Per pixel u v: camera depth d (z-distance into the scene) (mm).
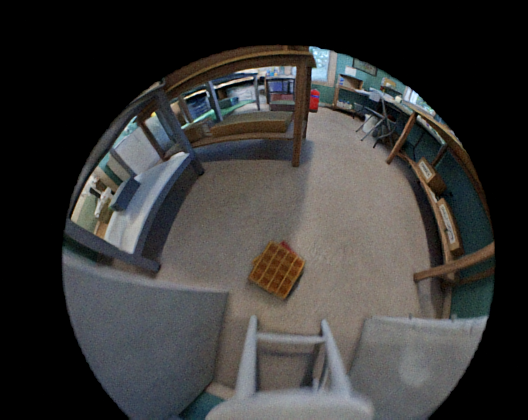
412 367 149
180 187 761
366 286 549
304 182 705
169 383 166
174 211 700
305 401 92
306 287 560
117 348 62
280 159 772
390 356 262
